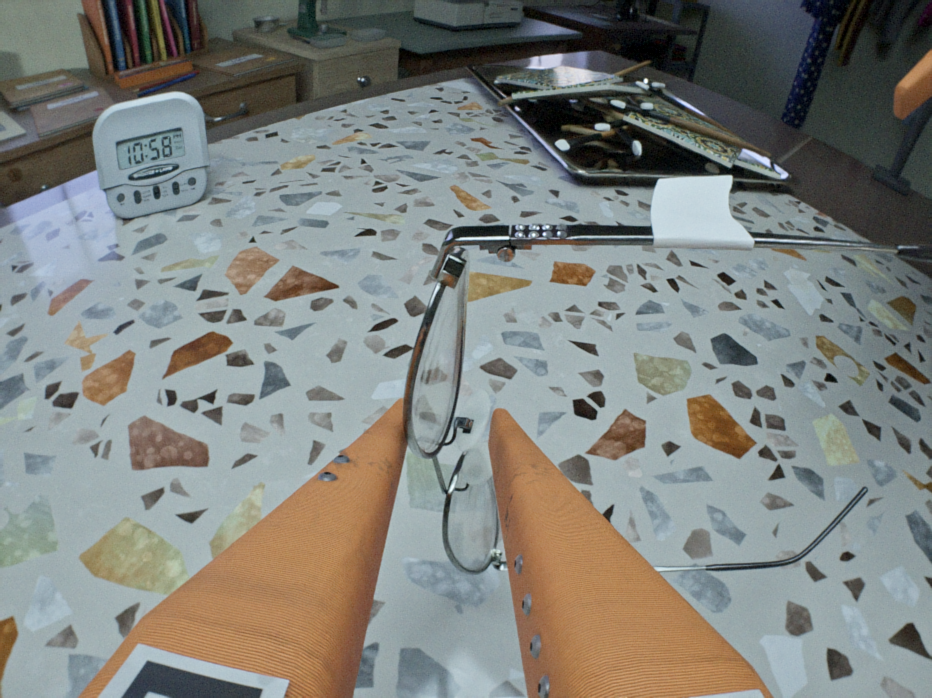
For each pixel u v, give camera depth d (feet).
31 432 0.728
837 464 0.847
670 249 1.306
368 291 1.067
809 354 1.066
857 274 1.371
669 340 1.048
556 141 1.734
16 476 0.667
